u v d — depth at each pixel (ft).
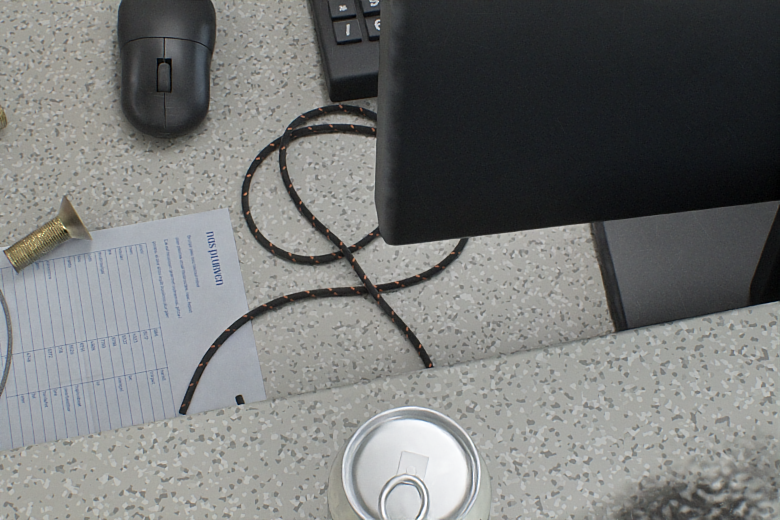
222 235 3.708
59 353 3.564
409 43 2.826
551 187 3.223
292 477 2.840
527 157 3.134
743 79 3.042
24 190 3.749
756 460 2.878
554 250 3.715
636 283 3.632
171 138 3.823
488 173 3.156
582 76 2.966
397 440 2.445
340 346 3.591
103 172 3.776
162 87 3.762
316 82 3.905
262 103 3.874
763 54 2.992
